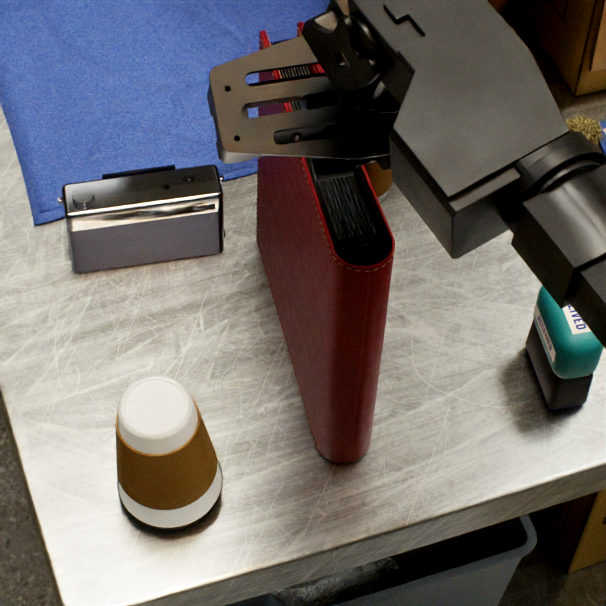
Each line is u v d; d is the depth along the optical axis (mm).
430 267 1120
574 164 579
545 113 591
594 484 1048
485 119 591
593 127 1177
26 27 1246
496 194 582
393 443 1034
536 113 591
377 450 1030
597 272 564
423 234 1137
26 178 1153
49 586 1942
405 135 591
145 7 1262
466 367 1071
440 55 608
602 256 566
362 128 739
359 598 1501
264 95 736
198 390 1053
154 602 964
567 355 996
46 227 1130
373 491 1012
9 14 1254
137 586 967
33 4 1262
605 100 1223
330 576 1603
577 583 1704
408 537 1012
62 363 1062
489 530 1651
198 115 1193
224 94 734
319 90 740
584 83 1212
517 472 1023
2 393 1046
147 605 964
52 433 1029
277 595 1612
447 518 1009
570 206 576
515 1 1277
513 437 1039
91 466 1016
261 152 732
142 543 984
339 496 1009
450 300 1103
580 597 1694
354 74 659
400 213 1148
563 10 1195
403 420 1044
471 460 1028
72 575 969
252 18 1258
